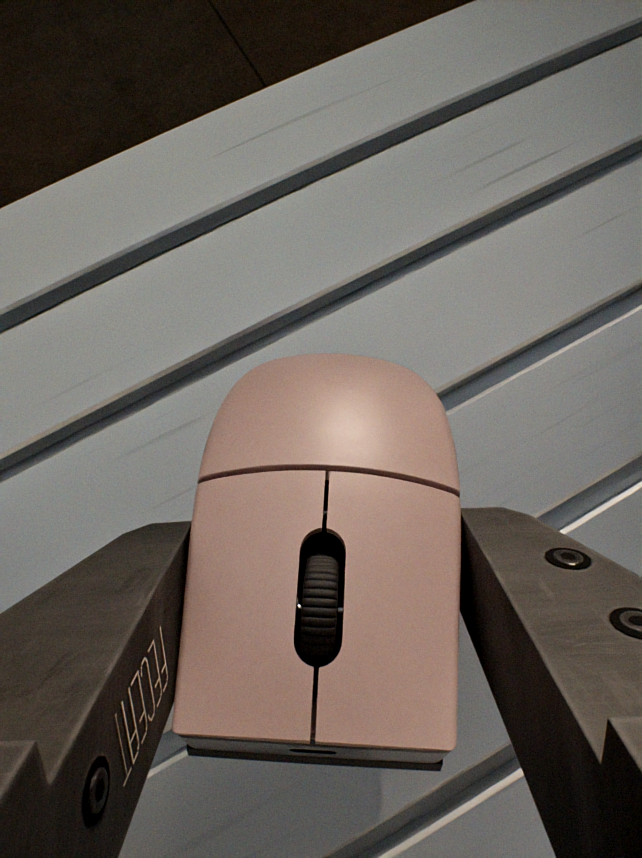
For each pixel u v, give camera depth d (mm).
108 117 1321
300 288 221
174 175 237
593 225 227
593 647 78
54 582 104
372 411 132
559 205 230
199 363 220
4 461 209
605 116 242
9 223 232
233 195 233
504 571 100
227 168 237
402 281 221
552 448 202
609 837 57
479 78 249
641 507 196
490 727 178
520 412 206
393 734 100
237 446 128
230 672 104
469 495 198
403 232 227
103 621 91
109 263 228
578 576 97
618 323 215
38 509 199
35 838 57
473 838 170
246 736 100
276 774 175
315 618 103
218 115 245
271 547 112
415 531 116
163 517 198
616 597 90
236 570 112
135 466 203
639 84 247
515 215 243
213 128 243
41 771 59
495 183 233
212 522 119
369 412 132
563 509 208
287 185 241
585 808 63
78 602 97
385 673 104
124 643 85
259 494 119
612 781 57
